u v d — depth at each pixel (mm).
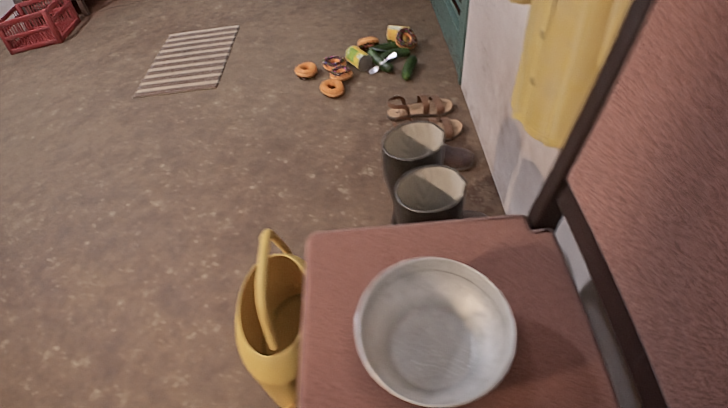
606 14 487
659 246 370
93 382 952
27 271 1186
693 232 327
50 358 995
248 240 1217
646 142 385
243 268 1153
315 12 2203
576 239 534
